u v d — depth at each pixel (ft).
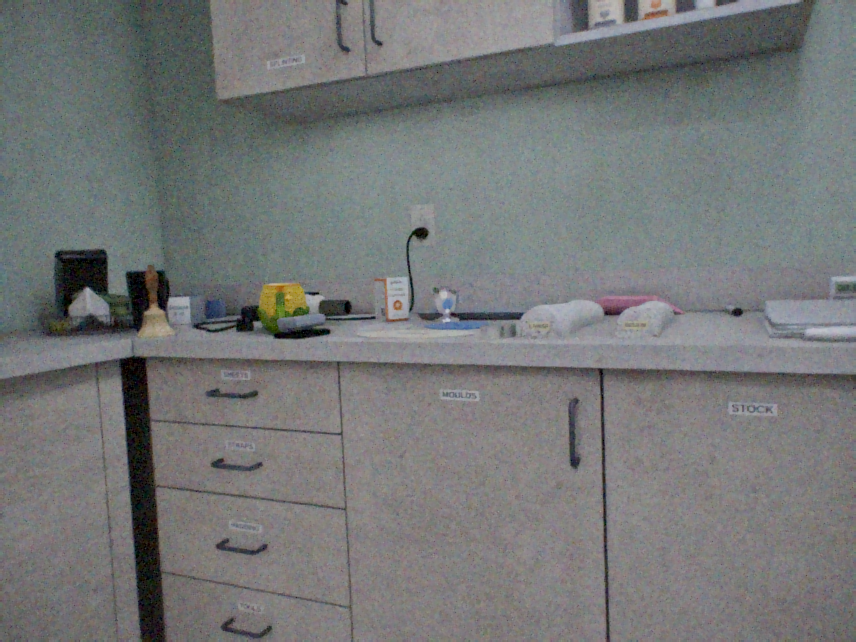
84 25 6.582
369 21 4.979
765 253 5.051
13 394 4.210
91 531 4.710
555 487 3.822
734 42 4.644
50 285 6.237
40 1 6.182
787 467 3.335
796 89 4.876
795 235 4.963
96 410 4.741
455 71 5.015
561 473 3.799
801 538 3.342
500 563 4.004
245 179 6.897
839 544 3.279
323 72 5.175
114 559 4.890
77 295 5.718
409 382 4.133
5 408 4.166
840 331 3.256
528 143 5.687
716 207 5.154
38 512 4.361
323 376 4.384
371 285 6.347
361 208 6.389
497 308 5.562
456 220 6.013
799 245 4.959
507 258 5.856
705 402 3.457
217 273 7.161
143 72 7.214
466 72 5.054
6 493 4.175
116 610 4.909
